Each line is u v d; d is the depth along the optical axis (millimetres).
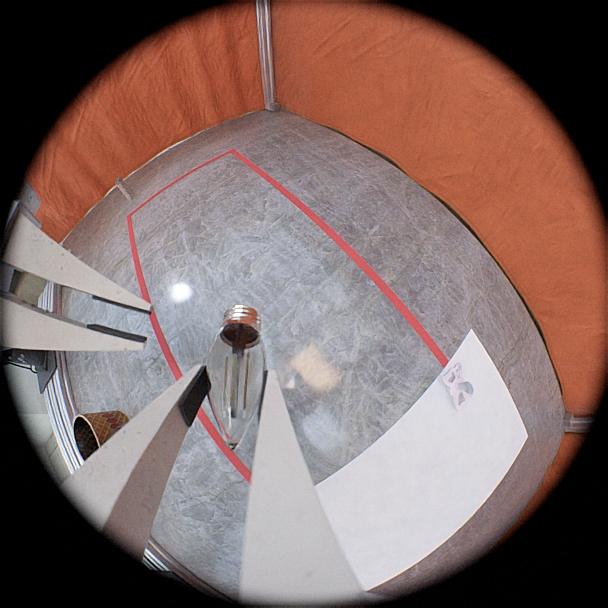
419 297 247
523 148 115
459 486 152
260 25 162
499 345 224
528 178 138
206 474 166
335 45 183
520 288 251
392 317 238
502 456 158
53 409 128
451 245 281
